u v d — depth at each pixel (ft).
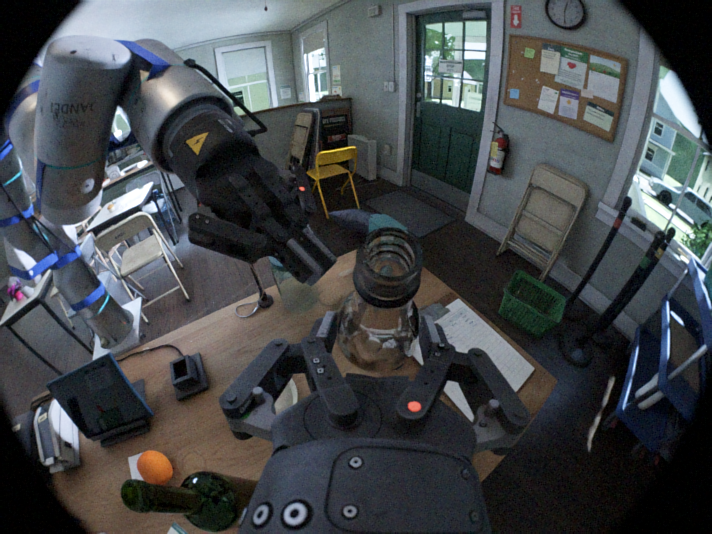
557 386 3.312
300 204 0.761
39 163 0.325
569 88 3.124
